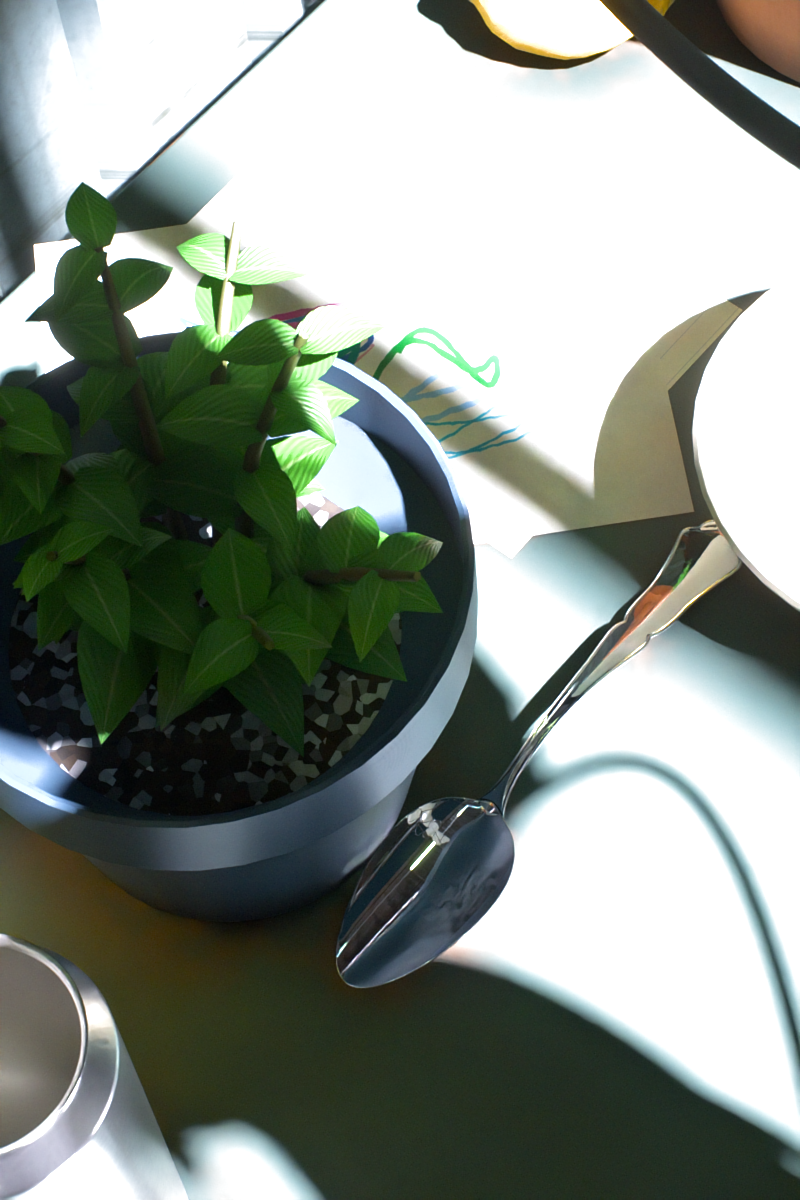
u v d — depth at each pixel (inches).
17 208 42.32
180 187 38.69
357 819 30.67
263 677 28.53
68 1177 25.70
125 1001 32.62
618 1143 31.41
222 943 32.91
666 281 37.37
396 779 29.44
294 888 31.93
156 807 30.17
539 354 36.87
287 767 30.28
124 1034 32.41
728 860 33.08
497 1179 31.29
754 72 39.11
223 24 44.07
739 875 32.97
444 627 30.59
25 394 27.54
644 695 34.25
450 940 32.42
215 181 38.71
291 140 38.98
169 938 32.99
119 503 27.60
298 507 31.97
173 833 28.40
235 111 39.31
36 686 30.99
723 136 38.57
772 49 38.49
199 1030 32.38
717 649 34.51
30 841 33.74
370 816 31.08
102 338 28.98
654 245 37.71
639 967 32.46
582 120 38.88
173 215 38.45
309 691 30.69
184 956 32.86
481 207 38.16
